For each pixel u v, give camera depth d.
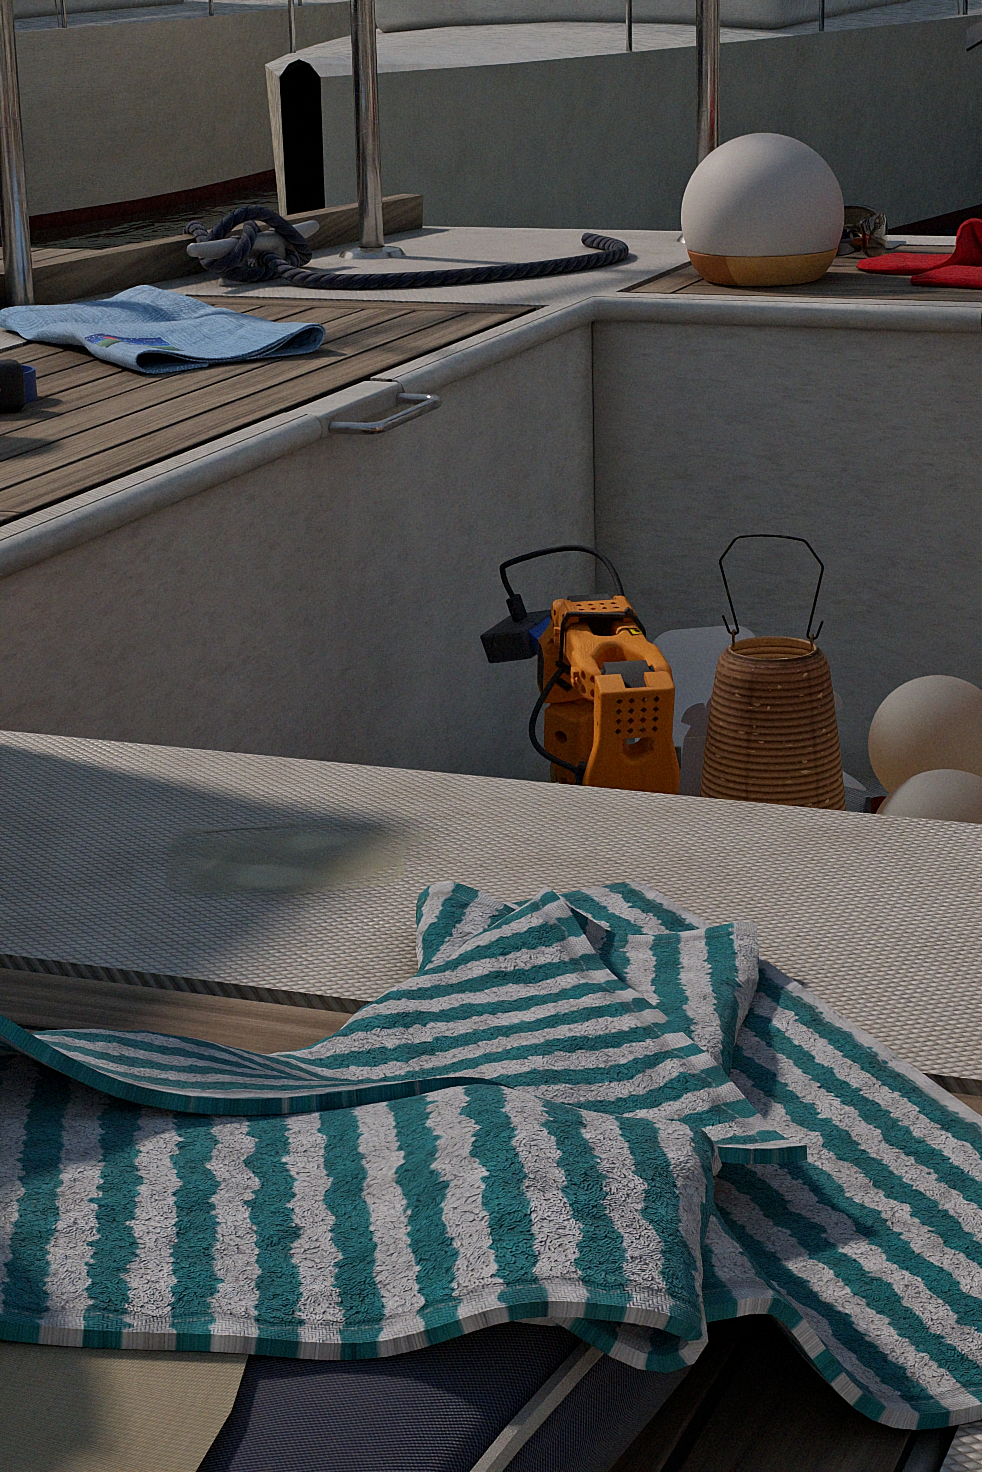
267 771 1.132
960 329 2.347
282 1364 0.564
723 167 2.475
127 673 1.721
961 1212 0.730
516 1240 0.585
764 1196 0.742
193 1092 0.671
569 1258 0.580
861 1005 0.878
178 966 0.925
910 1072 0.817
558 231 2.957
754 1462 0.624
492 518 2.285
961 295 2.414
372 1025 0.802
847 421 2.414
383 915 0.967
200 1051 0.724
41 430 1.894
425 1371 0.567
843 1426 0.637
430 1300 0.575
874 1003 0.879
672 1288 0.579
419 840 1.044
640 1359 0.577
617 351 2.475
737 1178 0.753
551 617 1.956
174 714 1.784
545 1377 0.580
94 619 1.676
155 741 1.763
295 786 1.112
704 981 0.857
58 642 1.638
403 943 0.941
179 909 0.978
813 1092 0.806
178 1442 0.530
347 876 1.006
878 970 0.906
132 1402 0.542
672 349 2.455
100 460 1.787
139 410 1.965
